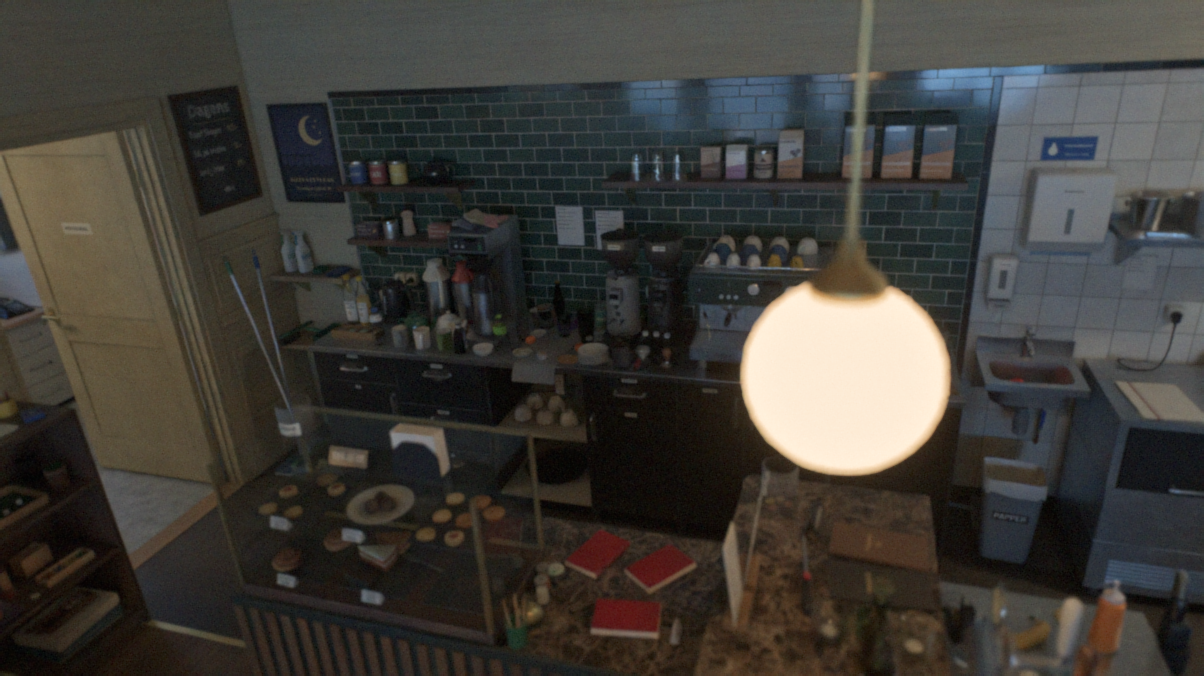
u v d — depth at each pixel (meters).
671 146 3.749
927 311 3.674
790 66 3.449
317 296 4.804
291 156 4.454
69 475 3.273
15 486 3.156
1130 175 3.204
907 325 0.931
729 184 3.510
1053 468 3.776
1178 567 3.148
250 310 4.482
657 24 3.555
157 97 3.813
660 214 3.898
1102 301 3.420
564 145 3.915
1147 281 3.332
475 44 3.862
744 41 3.468
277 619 2.265
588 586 2.227
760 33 3.435
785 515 2.072
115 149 3.814
